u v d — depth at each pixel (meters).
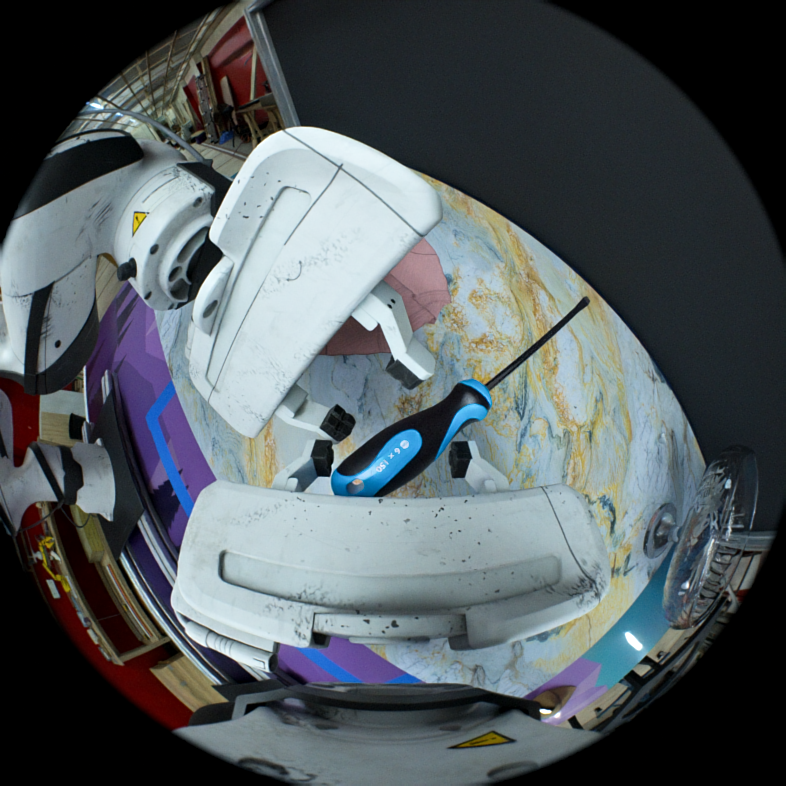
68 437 0.967
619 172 0.157
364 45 0.166
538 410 0.306
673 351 0.254
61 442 0.846
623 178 0.159
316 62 0.240
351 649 0.235
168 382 0.369
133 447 0.343
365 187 0.070
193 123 3.326
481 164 0.338
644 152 0.098
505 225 0.390
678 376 0.263
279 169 0.066
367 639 0.059
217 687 0.144
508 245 0.376
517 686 0.172
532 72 0.108
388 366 0.124
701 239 0.104
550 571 0.075
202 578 0.064
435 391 0.324
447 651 0.223
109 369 0.409
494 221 0.393
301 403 0.166
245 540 0.086
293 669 0.218
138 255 0.073
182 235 0.085
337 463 0.311
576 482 0.275
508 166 0.302
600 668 0.136
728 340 0.125
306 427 0.164
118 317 0.456
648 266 0.222
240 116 2.365
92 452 0.254
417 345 0.128
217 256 0.121
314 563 0.082
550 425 0.299
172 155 0.075
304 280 0.096
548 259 0.365
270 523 0.095
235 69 1.024
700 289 0.148
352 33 0.132
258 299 0.105
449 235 0.388
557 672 0.166
